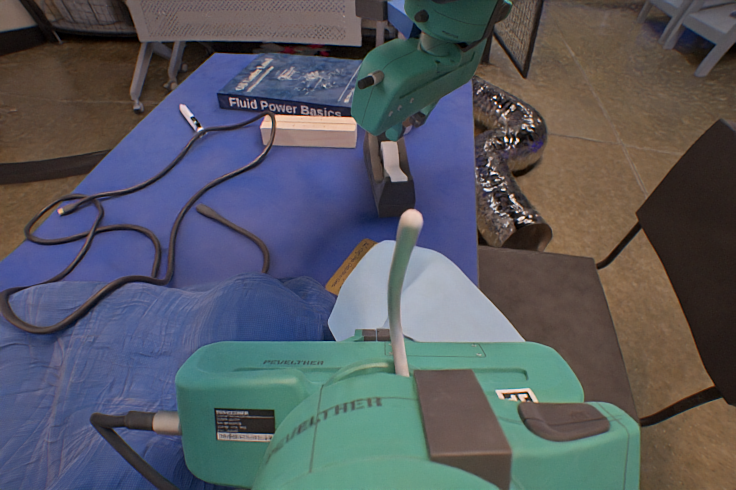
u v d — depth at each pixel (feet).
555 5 13.125
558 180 6.191
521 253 3.114
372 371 0.597
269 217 1.855
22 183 6.144
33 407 1.170
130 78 8.784
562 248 5.202
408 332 0.987
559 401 0.580
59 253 1.696
